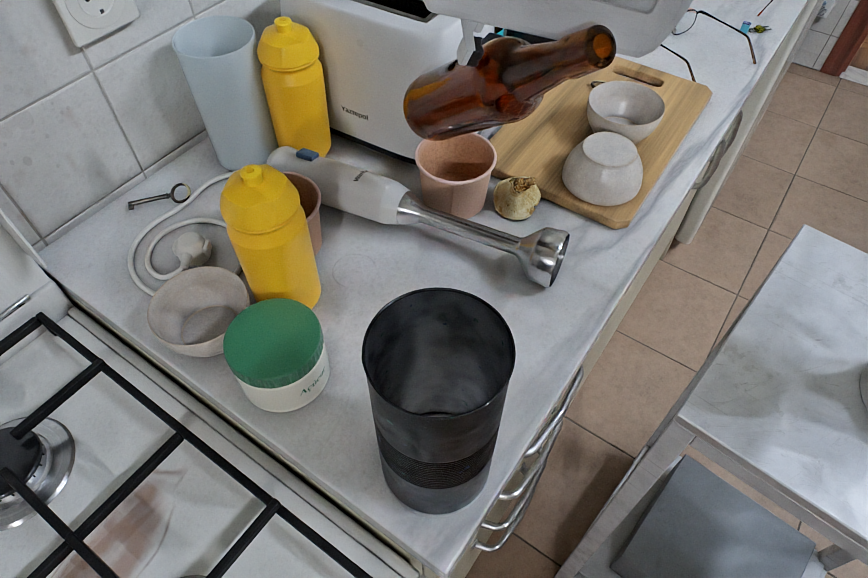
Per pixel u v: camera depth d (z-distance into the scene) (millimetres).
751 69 940
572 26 442
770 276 755
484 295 665
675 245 1912
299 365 529
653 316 1741
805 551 1108
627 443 1500
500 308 654
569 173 736
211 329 633
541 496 1419
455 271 687
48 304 684
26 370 664
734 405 644
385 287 672
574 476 1448
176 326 626
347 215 742
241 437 609
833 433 624
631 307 1761
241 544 509
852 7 2311
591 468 1461
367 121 776
